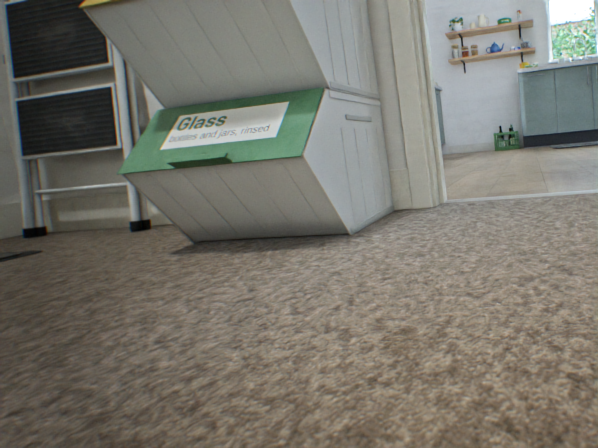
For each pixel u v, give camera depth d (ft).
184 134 2.162
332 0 2.315
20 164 3.432
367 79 2.746
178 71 2.215
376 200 2.719
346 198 2.297
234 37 2.042
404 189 3.037
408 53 2.856
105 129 3.222
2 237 3.622
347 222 2.285
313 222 2.274
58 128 3.318
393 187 3.051
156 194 2.224
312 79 2.179
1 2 3.396
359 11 2.702
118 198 3.561
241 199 2.186
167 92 2.323
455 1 14.527
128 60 2.192
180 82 2.266
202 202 2.237
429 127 3.034
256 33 2.016
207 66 2.177
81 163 3.638
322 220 2.253
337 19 2.360
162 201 2.265
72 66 3.263
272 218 2.283
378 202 2.763
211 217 2.331
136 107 3.302
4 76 3.646
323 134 2.097
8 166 3.736
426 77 3.044
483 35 14.532
